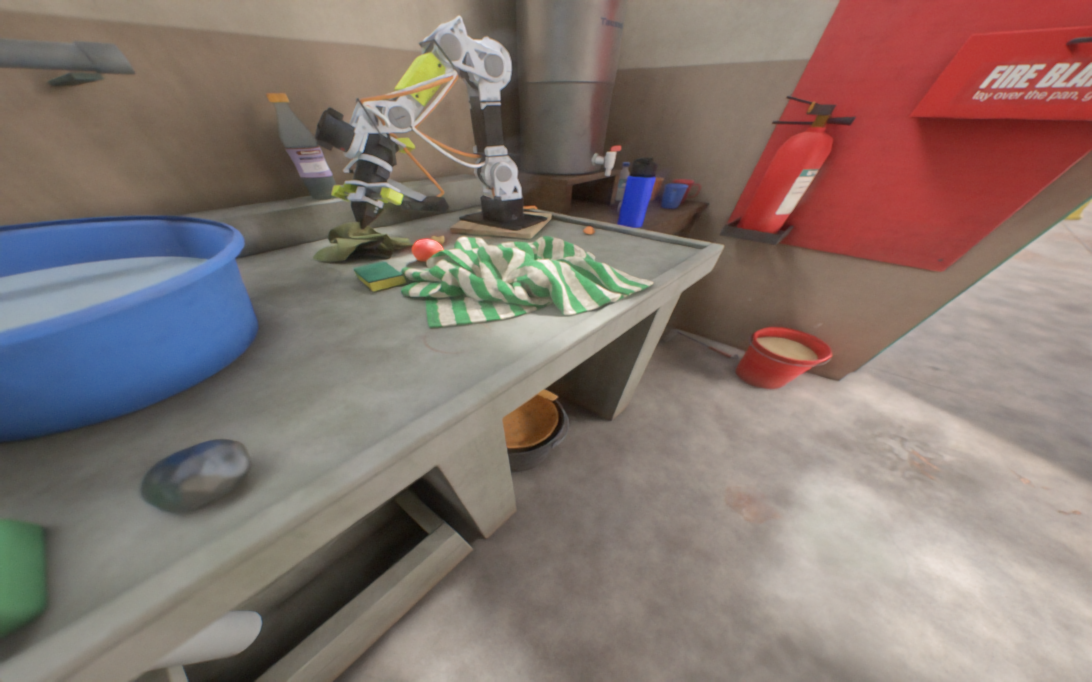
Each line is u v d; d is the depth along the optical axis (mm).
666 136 1196
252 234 654
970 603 775
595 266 511
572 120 886
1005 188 823
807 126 959
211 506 253
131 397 311
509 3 841
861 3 777
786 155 934
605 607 769
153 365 306
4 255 395
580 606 770
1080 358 1523
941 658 698
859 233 1042
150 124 561
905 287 1068
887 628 738
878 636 727
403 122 560
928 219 934
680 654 703
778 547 873
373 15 677
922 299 1062
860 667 687
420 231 799
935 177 878
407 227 825
